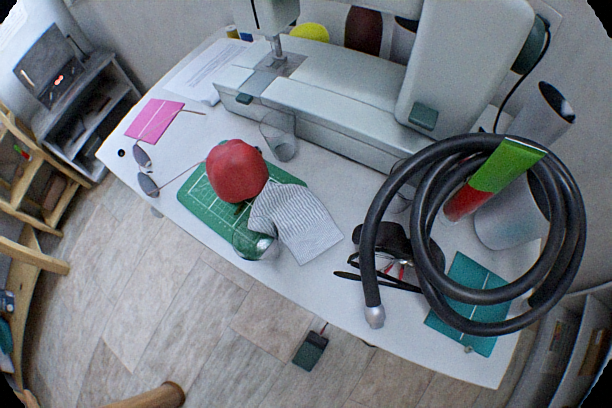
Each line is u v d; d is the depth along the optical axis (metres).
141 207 1.224
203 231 0.333
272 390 0.822
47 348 0.860
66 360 0.844
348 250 0.306
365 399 0.774
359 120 0.295
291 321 0.940
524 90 0.325
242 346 0.908
